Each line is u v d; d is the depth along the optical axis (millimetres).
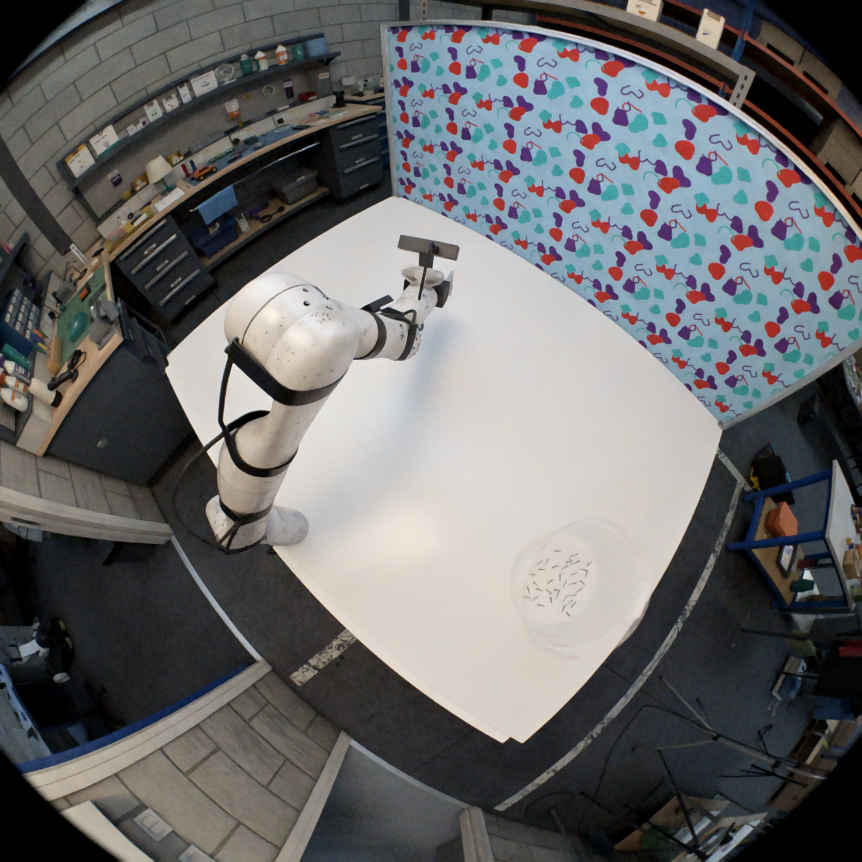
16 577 955
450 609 678
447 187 1057
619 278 849
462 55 503
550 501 774
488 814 733
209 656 1131
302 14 825
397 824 712
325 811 731
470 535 746
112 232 1219
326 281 1055
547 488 787
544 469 806
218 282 2091
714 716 815
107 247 1093
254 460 286
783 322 445
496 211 1005
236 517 358
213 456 817
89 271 1056
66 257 960
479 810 750
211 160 1424
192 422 856
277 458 298
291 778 546
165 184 1265
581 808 676
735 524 1369
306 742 803
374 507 772
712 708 855
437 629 658
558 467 807
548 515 761
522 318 989
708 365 769
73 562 1203
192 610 1227
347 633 1250
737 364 665
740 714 736
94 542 989
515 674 605
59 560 1179
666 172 469
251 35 794
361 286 1040
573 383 901
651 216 604
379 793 839
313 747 796
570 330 976
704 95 216
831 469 685
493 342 951
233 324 208
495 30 373
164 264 1491
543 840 497
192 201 1741
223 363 932
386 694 1128
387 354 472
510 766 919
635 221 656
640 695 1029
